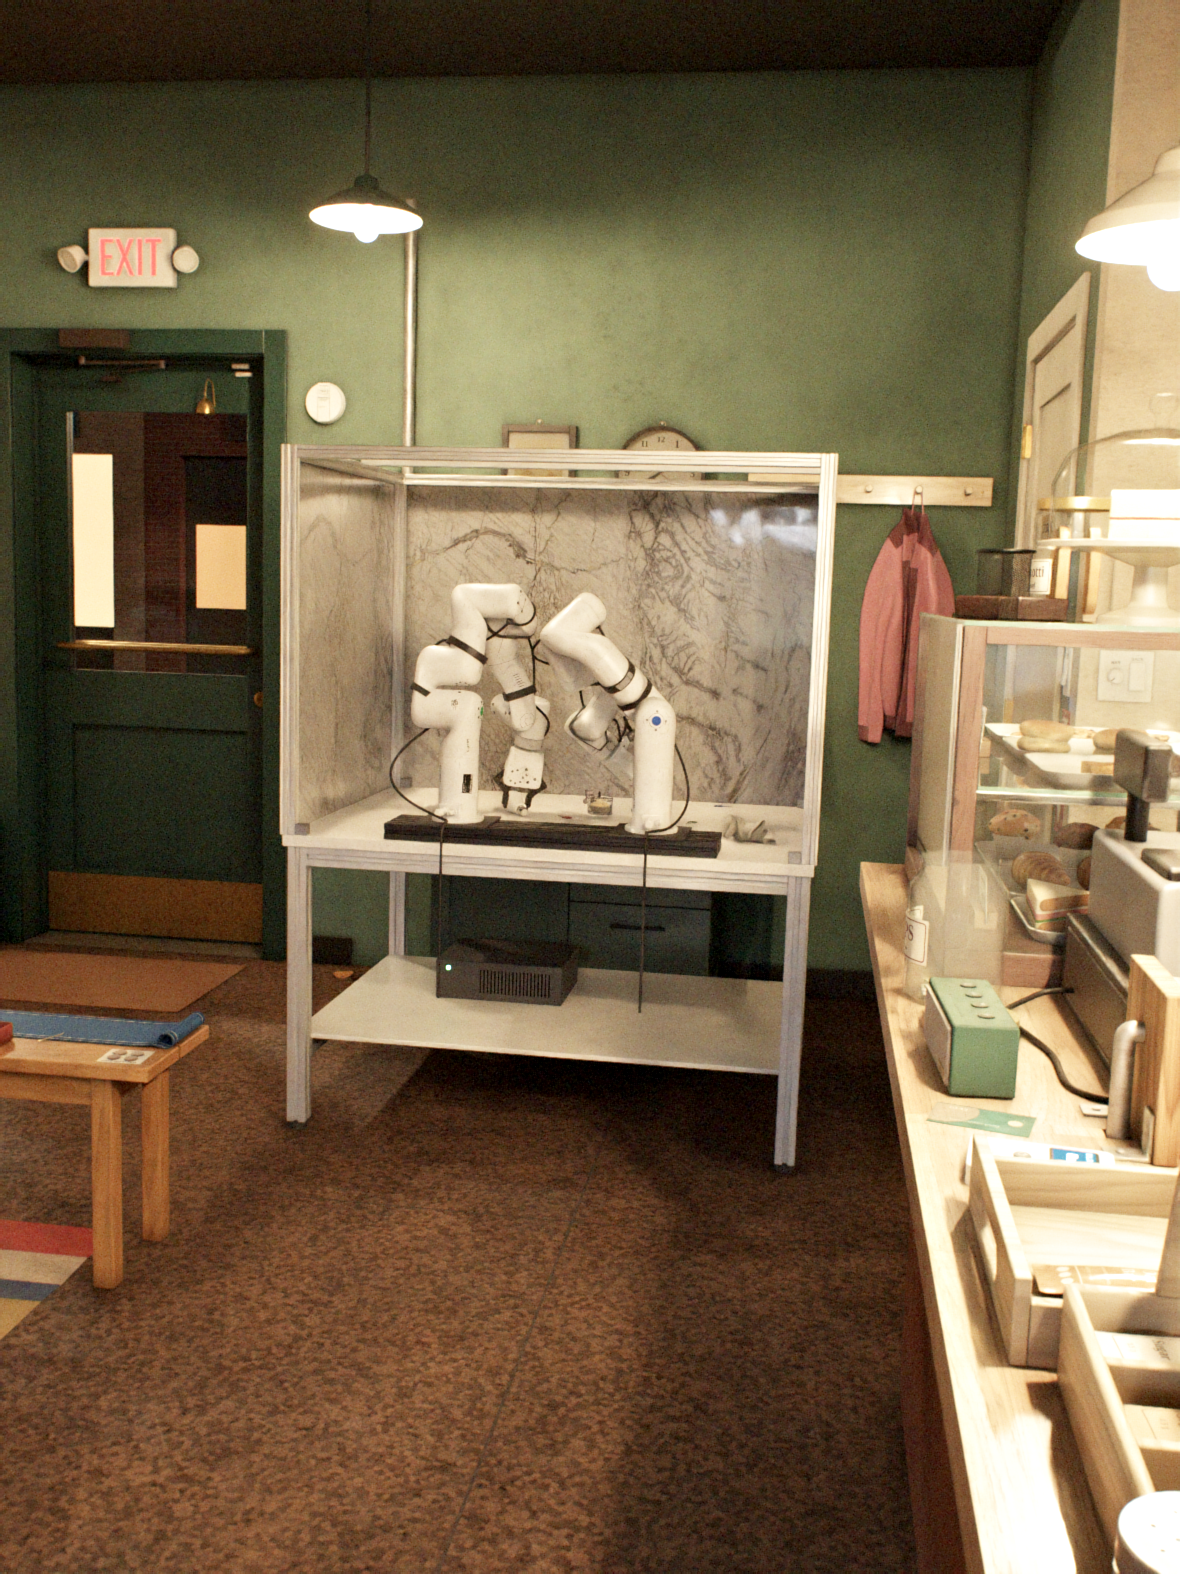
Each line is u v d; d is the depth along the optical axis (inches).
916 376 191.61
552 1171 140.11
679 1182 138.44
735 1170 141.72
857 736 198.39
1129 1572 22.36
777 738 173.14
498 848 141.38
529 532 174.66
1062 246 156.49
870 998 202.04
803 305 192.52
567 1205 132.55
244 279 202.56
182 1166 138.58
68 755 221.40
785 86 189.51
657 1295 116.23
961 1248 41.26
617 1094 161.87
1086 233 73.78
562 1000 161.93
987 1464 31.02
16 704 214.61
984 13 168.69
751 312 193.56
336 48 186.28
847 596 196.30
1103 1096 53.51
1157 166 73.68
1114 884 61.35
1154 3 126.79
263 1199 131.82
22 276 206.97
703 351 195.04
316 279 201.15
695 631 173.08
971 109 186.69
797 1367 106.10
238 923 220.78
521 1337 109.11
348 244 199.95
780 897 202.57
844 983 202.30
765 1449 95.85
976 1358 35.32
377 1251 122.33
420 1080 164.42
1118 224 71.64
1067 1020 63.93
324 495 151.48
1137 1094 50.28
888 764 198.26
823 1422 99.17
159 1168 122.02
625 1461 94.06
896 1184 139.55
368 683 169.20
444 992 163.20
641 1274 119.69
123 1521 86.59
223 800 219.55
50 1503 88.04
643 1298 115.67
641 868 139.87
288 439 204.44
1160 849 58.18
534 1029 152.68
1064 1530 28.90
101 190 203.86
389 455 138.33
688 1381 103.77
